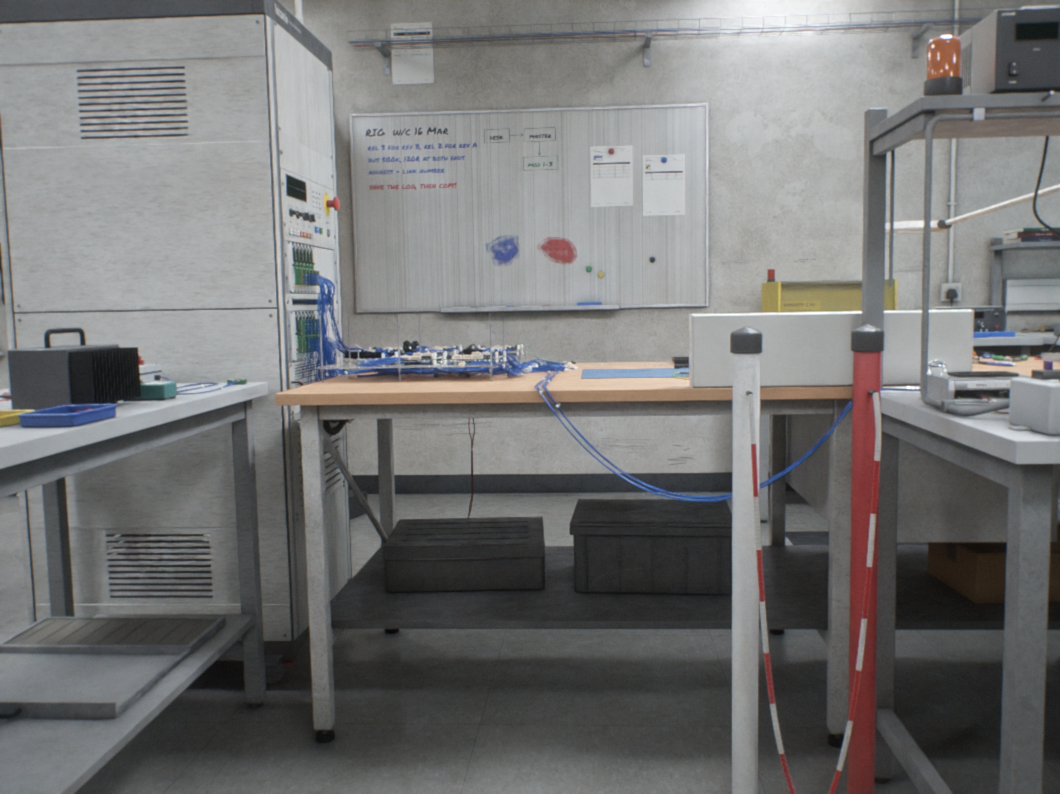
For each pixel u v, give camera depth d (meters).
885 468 1.871
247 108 2.321
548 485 4.977
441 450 4.994
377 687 2.474
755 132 4.744
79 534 2.453
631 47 4.738
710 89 4.736
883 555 1.889
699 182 4.769
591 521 2.341
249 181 2.336
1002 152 4.686
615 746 2.121
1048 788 1.907
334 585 2.829
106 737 1.670
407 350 2.655
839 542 2.052
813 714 2.266
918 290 4.774
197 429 2.011
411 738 2.179
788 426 2.767
